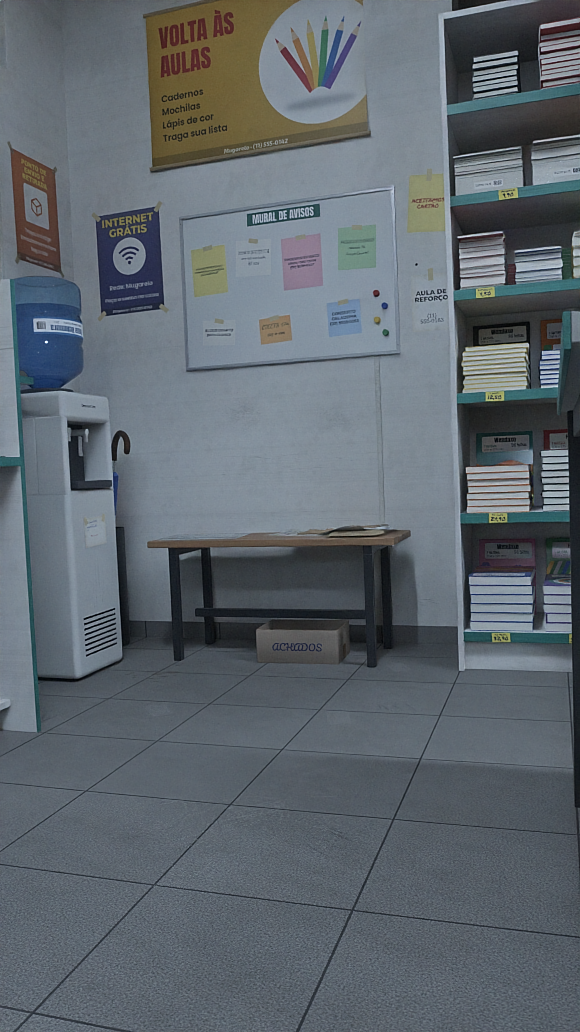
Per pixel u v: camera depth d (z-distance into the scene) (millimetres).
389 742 2036
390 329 3101
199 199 3304
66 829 1600
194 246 3316
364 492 3183
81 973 1126
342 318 3152
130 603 3528
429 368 3075
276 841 1513
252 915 1261
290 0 3123
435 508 3105
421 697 2421
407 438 3118
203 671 2853
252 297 3257
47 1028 1012
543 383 2596
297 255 3188
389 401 3129
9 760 2012
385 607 3078
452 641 3112
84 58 3416
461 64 2887
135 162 3378
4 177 3057
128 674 2852
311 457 3238
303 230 3176
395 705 2351
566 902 1257
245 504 3336
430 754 1938
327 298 3166
